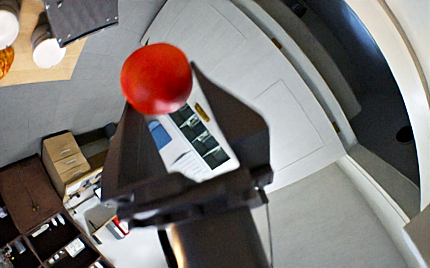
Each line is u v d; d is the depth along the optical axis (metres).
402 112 1.210
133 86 0.091
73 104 1.424
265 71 1.084
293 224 1.513
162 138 3.232
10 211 0.694
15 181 0.912
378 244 0.576
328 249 0.916
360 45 1.800
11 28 0.080
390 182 0.490
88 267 1.080
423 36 0.080
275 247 1.382
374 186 0.620
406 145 0.915
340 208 1.190
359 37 1.693
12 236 0.645
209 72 1.273
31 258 0.697
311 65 0.981
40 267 0.658
